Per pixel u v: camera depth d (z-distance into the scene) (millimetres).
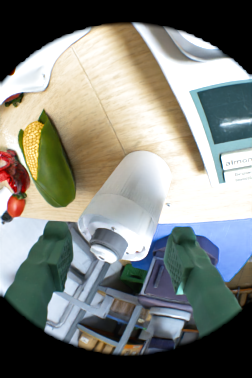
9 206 353
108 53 122
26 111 205
